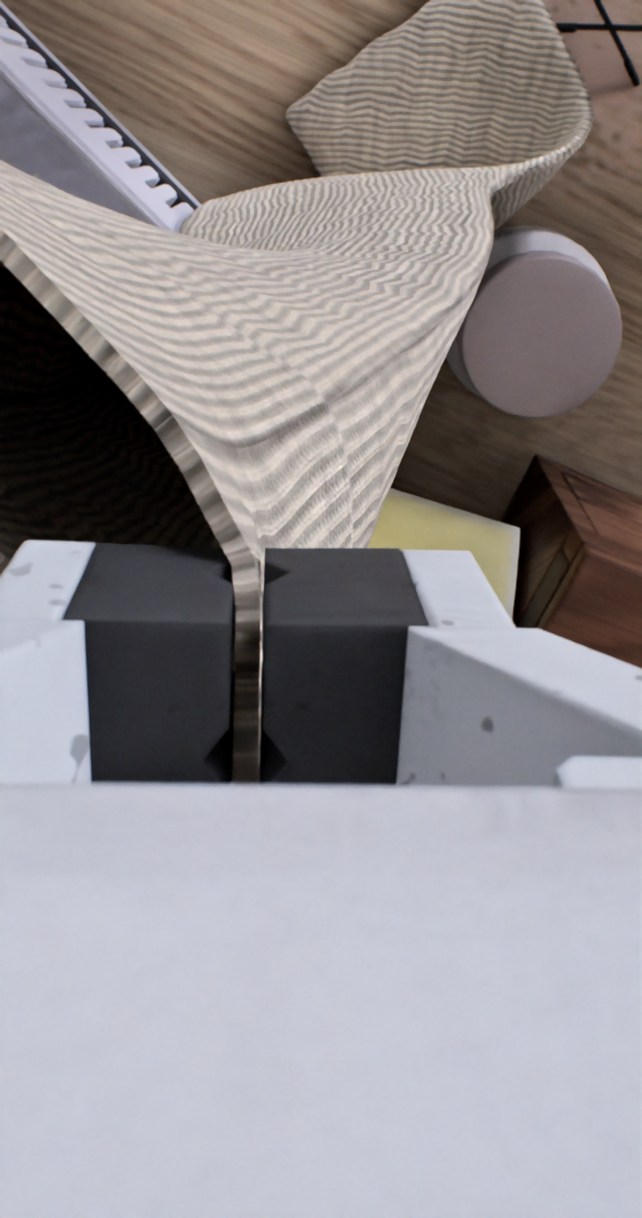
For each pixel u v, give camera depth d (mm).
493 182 296
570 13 357
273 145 377
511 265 342
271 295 131
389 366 122
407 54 351
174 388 82
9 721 55
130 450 177
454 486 429
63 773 60
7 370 166
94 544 72
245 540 69
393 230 233
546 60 353
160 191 338
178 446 70
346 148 368
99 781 63
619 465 423
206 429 81
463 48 350
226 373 98
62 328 182
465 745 57
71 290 79
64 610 61
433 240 214
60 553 70
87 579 65
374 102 359
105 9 360
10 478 127
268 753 67
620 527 368
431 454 423
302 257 176
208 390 91
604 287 343
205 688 61
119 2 359
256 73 367
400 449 128
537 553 371
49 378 186
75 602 62
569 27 348
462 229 230
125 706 61
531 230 368
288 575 68
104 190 362
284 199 314
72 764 60
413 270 175
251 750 67
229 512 69
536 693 52
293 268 156
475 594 65
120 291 96
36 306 168
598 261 391
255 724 68
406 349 129
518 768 54
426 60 352
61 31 363
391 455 123
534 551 374
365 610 62
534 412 361
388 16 359
